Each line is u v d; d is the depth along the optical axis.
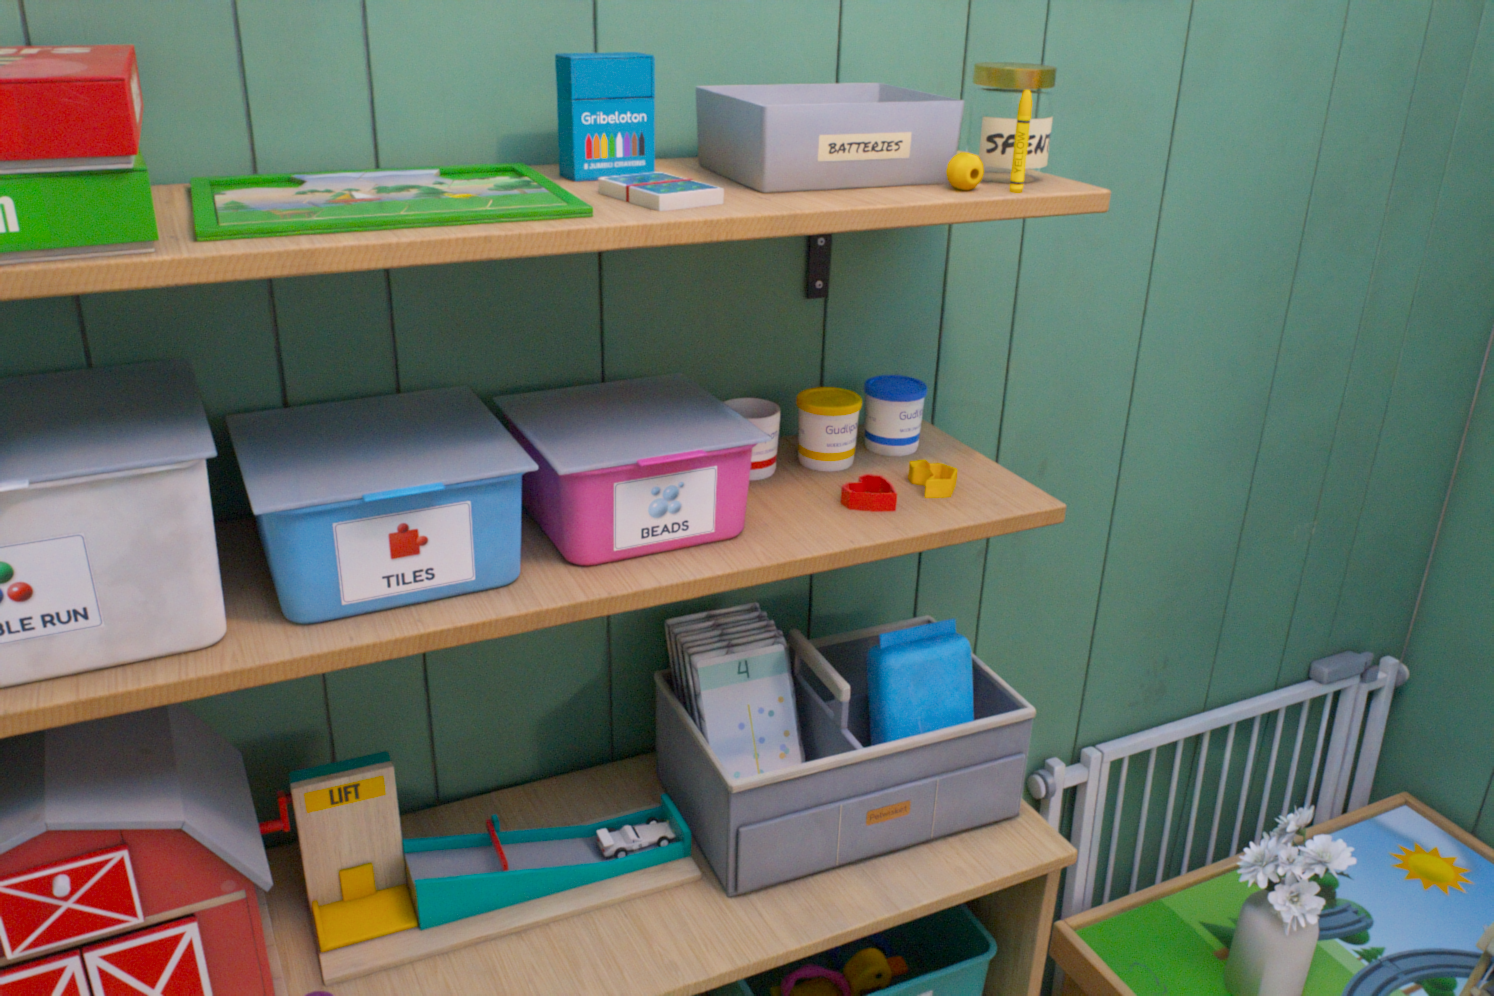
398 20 1.018
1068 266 1.425
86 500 0.823
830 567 1.089
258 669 0.893
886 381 1.300
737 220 0.922
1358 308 1.673
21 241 0.731
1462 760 1.981
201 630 0.898
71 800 0.907
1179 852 1.988
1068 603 1.645
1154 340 1.530
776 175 0.999
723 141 1.055
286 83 1.000
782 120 0.981
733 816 1.155
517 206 0.890
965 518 1.152
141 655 0.885
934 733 1.221
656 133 1.152
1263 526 1.762
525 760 1.360
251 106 0.995
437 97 1.055
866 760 1.196
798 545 1.092
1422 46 1.542
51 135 0.713
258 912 0.998
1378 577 1.937
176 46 0.956
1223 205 1.494
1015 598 1.597
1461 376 1.833
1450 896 1.851
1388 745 2.107
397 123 1.049
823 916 1.175
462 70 1.056
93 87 0.712
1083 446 1.546
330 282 1.075
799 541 1.099
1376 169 1.586
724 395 1.292
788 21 1.165
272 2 0.973
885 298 1.333
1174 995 1.663
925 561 1.504
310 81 1.007
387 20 1.015
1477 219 1.712
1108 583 1.664
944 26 1.238
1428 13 1.521
